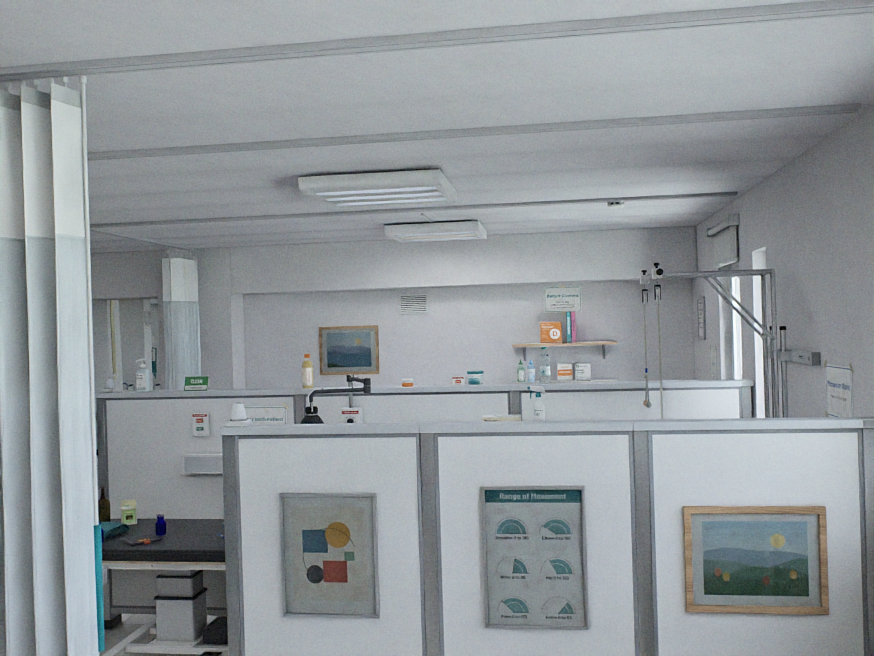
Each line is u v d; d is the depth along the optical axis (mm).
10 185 2048
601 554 2825
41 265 2029
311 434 2966
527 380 6503
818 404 3352
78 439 2018
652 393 4520
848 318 2981
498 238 6281
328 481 2960
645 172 3816
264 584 2997
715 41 2034
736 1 1780
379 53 2049
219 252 6586
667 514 2792
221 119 2639
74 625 1995
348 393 4715
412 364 6633
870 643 2699
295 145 2965
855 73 2341
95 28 1826
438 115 2670
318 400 4789
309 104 2494
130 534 4442
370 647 2942
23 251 2071
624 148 3269
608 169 3713
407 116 2671
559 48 2052
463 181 3911
